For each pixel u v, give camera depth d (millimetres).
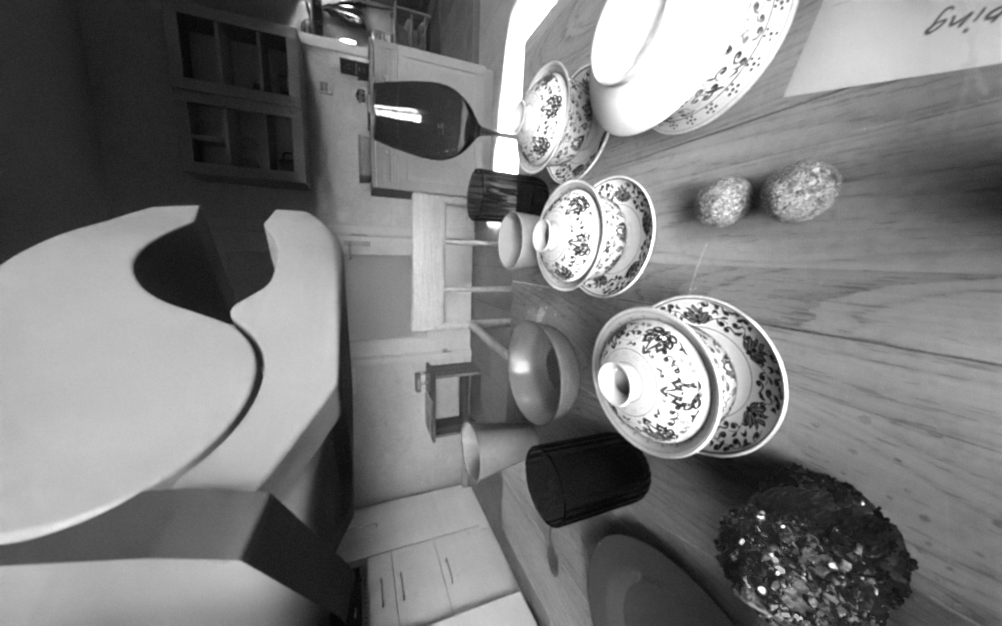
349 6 3911
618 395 209
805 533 142
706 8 155
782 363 178
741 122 214
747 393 206
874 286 160
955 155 138
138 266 81
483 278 2629
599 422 351
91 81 1844
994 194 129
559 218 273
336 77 2252
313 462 66
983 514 134
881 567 138
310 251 98
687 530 259
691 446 185
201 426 53
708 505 242
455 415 3050
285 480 56
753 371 201
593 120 324
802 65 183
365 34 4141
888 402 157
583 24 354
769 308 202
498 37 2210
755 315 209
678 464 264
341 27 4039
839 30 169
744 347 205
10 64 1415
